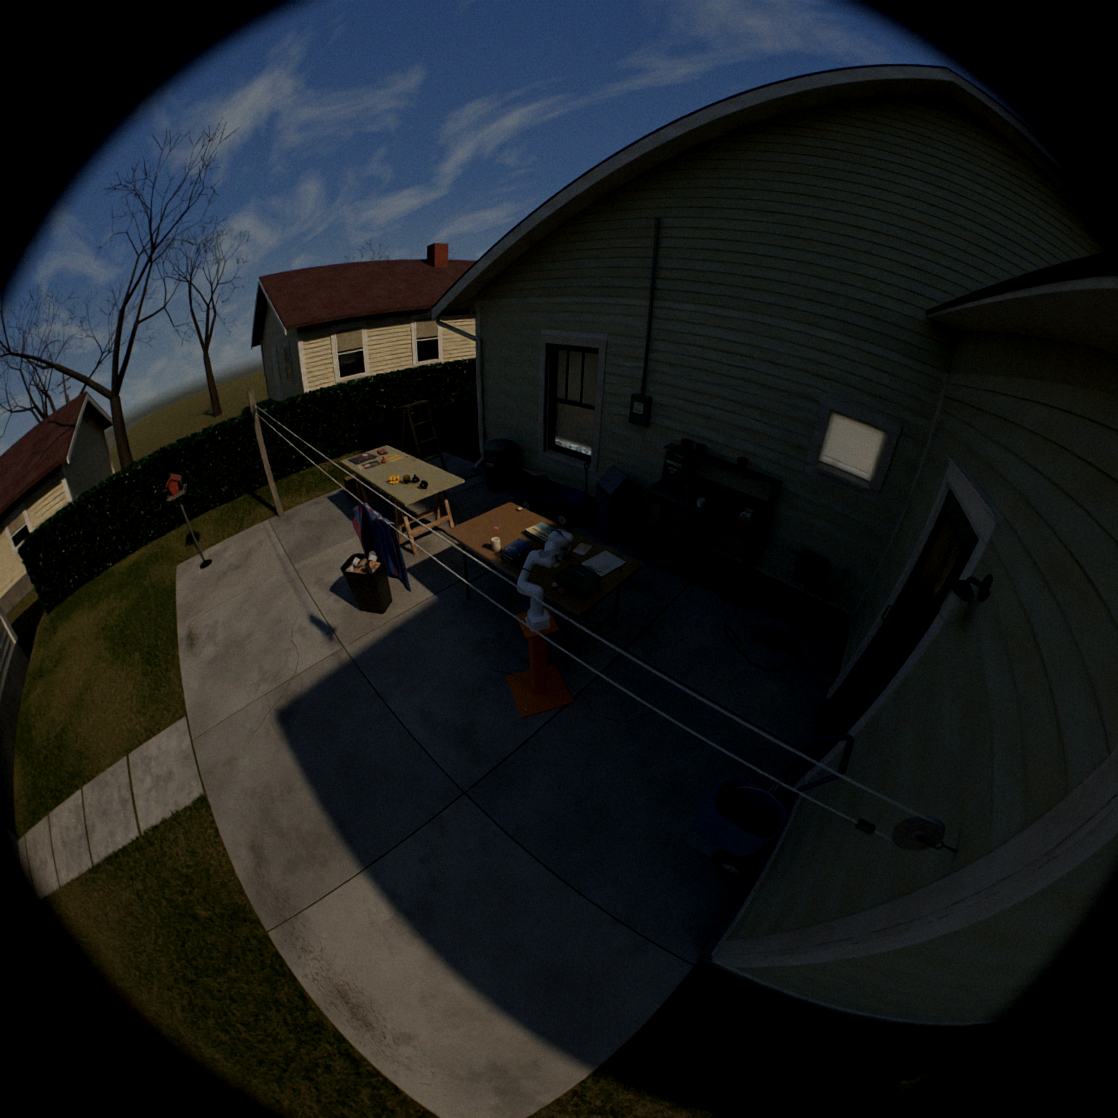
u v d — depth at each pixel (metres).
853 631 3.030
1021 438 0.717
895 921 0.408
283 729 2.272
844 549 3.182
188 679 2.382
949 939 0.263
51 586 2.251
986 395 1.092
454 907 1.521
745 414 3.329
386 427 7.492
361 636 3.165
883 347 2.193
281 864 1.457
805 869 1.136
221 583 3.540
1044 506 0.538
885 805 0.887
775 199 2.066
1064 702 0.282
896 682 1.414
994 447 0.977
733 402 3.361
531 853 1.853
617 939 1.423
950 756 0.670
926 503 1.984
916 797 0.734
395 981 1.062
